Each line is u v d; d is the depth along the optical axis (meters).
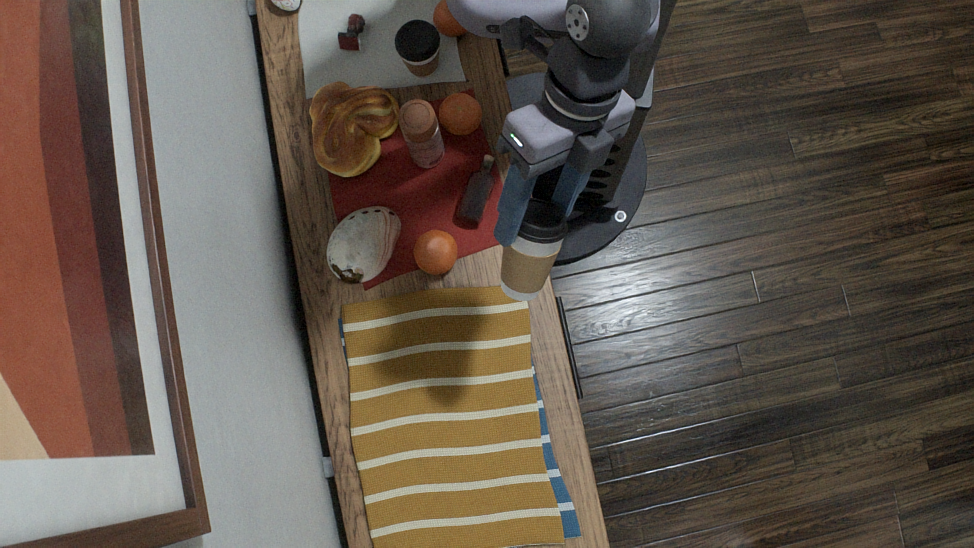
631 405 2.114
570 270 2.169
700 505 2.072
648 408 2.111
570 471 1.271
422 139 1.212
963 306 2.127
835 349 2.120
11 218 0.520
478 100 1.362
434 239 1.276
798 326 2.132
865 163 2.191
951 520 2.045
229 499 0.860
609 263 2.169
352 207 1.340
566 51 0.744
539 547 1.255
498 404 1.285
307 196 1.346
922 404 2.092
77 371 0.572
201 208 0.974
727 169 2.198
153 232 0.750
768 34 2.252
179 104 0.961
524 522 1.256
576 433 1.279
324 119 1.316
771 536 2.055
